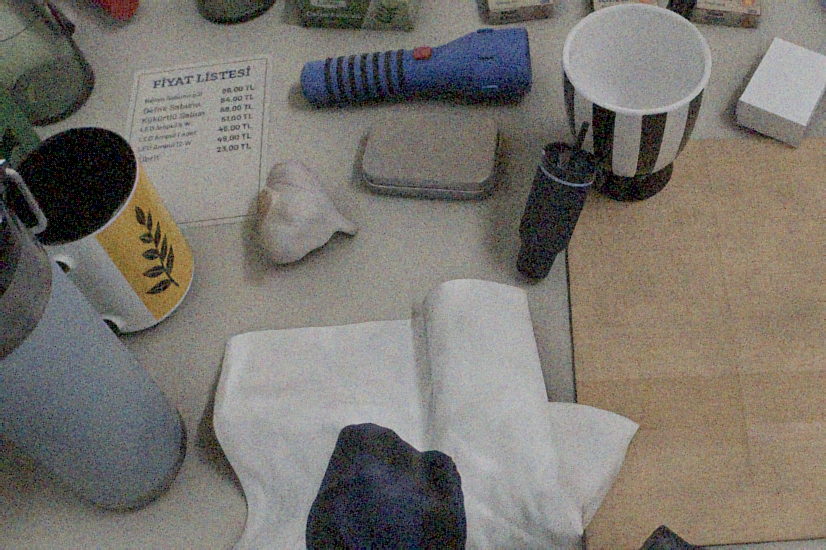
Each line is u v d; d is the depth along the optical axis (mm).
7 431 452
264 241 628
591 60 632
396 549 518
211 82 724
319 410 557
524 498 492
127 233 545
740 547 567
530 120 707
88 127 556
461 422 543
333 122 706
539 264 625
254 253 655
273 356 607
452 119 680
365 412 561
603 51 632
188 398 607
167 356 621
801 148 692
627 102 668
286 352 611
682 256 651
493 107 712
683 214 666
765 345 622
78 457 489
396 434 560
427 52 680
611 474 565
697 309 633
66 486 580
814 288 641
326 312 635
